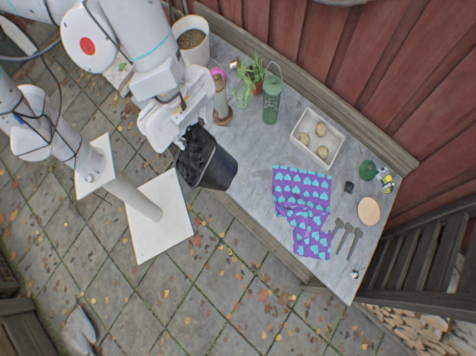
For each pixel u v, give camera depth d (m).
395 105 0.834
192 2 1.276
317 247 0.945
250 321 1.626
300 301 1.652
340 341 1.555
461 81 0.612
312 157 1.045
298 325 1.605
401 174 1.006
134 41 0.369
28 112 0.608
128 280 1.732
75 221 1.879
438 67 0.649
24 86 0.679
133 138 2.091
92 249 1.806
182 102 0.448
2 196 1.975
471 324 0.889
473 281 0.642
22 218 1.902
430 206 1.025
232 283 1.707
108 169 1.040
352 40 0.791
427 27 0.589
